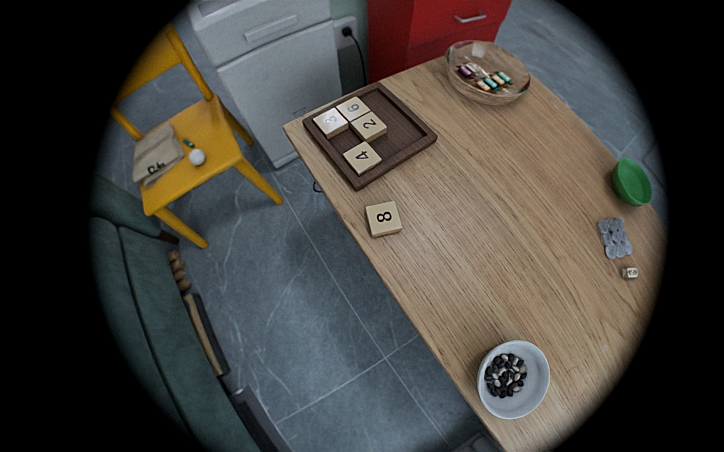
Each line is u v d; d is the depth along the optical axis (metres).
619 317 0.290
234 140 0.585
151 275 0.513
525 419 0.249
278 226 0.798
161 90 1.033
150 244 0.569
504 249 0.325
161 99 1.009
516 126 0.399
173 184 0.537
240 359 0.655
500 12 0.625
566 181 0.365
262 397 0.621
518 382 0.256
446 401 0.631
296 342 0.680
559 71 1.126
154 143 0.563
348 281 0.745
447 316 0.295
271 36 0.466
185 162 0.558
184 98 1.003
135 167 0.518
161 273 0.556
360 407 0.623
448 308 0.298
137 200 0.556
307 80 0.626
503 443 0.240
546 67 1.128
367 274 0.753
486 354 0.279
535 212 0.344
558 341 0.283
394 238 0.327
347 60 0.831
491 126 0.396
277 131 0.717
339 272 0.753
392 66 0.702
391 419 0.613
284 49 0.512
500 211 0.343
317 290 0.733
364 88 0.399
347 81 0.919
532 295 0.304
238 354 0.660
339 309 0.716
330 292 0.732
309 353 0.671
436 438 0.593
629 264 0.318
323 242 0.784
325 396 0.631
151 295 0.476
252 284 0.733
